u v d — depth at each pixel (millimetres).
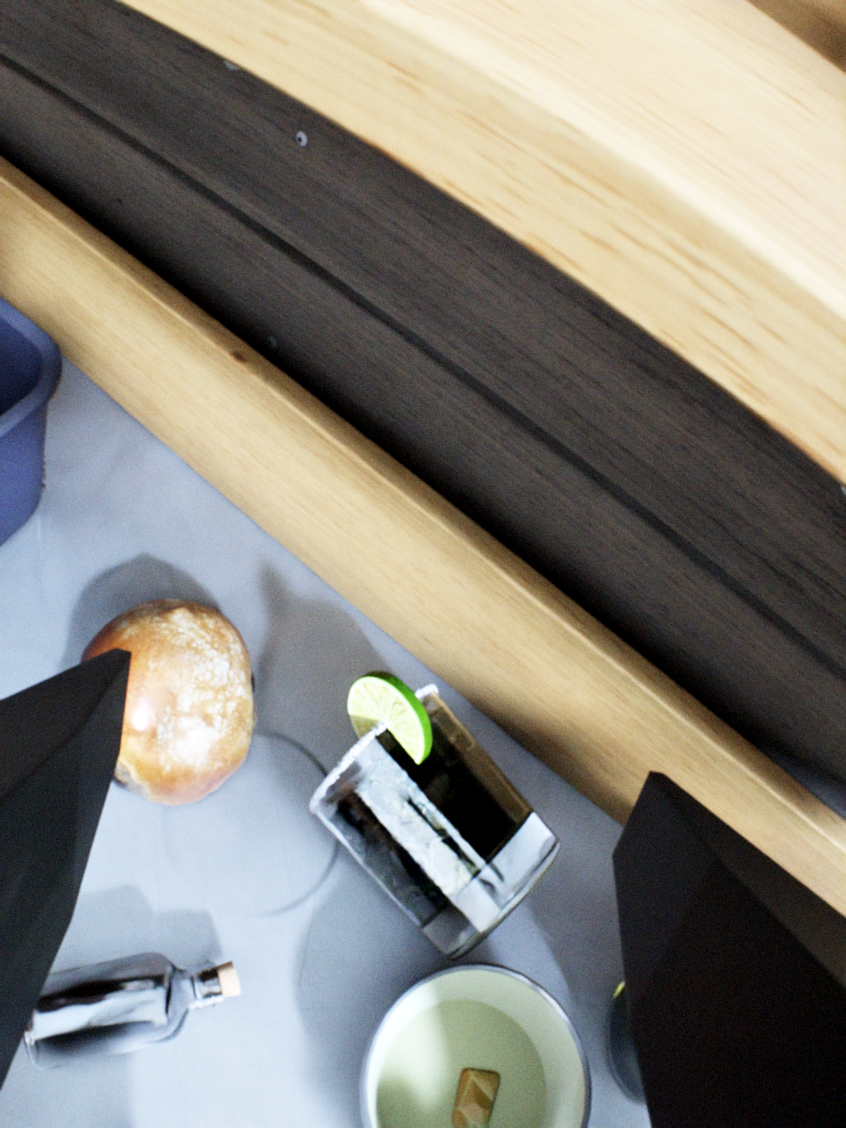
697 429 344
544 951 422
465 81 97
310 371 470
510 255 350
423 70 99
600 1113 381
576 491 405
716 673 416
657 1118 62
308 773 444
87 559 476
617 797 458
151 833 404
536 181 100
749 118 108
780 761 423
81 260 472
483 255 358
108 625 413
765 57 128
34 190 477
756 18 142
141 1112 331
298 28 106
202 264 472
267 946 389
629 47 110
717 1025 58
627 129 93
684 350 101
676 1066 61
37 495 469
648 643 434
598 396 365
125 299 467
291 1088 355
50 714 54
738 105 109
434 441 444
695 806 72
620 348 344
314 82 110
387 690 369
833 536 331
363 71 104
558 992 412
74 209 517
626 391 355
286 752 447
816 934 53
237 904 396
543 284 349
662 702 393
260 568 504
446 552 424
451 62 96
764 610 381
